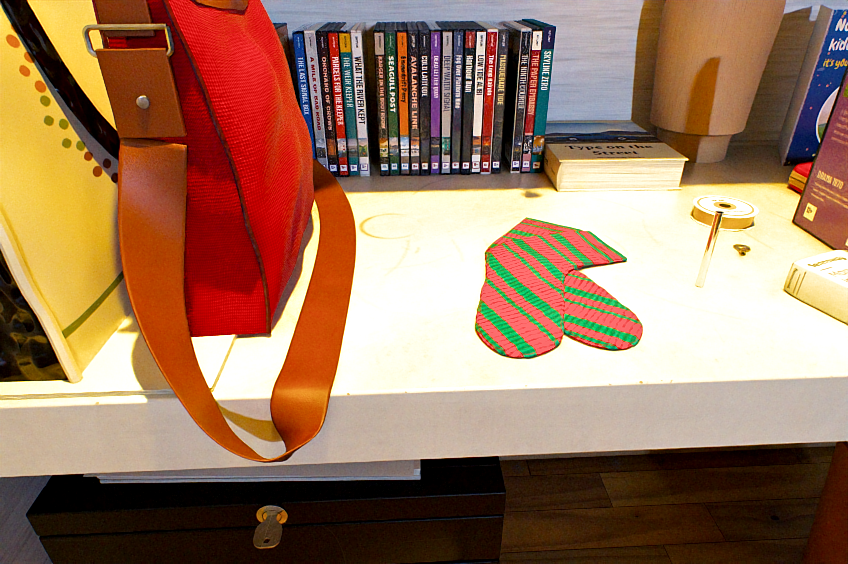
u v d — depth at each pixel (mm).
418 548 518
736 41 738
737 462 1264
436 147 758
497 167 775
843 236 548
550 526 1121
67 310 376
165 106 334
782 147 845
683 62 764
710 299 479
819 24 783
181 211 366
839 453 751
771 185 733
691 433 411
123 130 338
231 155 365
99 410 371
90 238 405
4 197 330
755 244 575
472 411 389
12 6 355
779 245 573
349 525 497
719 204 628
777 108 906
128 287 345
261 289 421
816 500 1172
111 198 444
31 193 351
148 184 352
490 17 816
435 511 493
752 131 923
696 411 400
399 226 621
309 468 494
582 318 446
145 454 393
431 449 405
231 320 425
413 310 466
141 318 344
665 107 804
